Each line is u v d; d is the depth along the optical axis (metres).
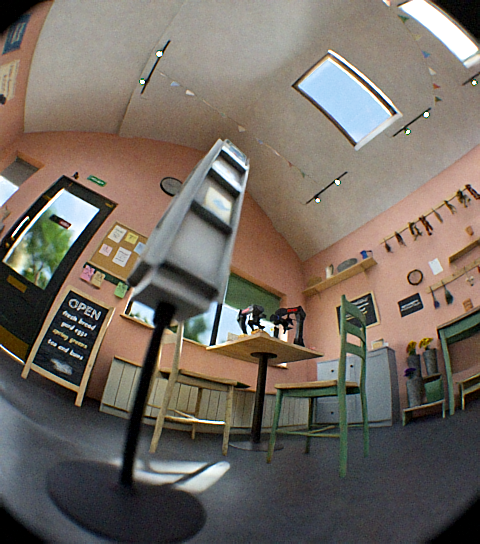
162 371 1.054
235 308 2.779
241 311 1.870
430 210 1.960
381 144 2.249
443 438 0.367
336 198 3.232
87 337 1.125
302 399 1.989
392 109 1.926
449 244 1.604
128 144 2.679
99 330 1.223
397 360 1.763
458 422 0.437
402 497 0.141
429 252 1.873
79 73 1.224
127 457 0.270
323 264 3.666
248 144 3.646
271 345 1.231
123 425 0.836
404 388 1.502
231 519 0.213
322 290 3.397
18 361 0.836
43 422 0.346
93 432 0.534
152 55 1.526
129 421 0.328
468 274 1.267
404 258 2.220
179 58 1.785
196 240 0.582
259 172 3.836
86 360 1.021
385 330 2.096
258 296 3.177
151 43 1.358
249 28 1.498
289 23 1.414
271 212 4.127
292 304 3.359
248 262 3.142
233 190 0.813
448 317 1.381
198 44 1.635
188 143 3.597
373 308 2.386
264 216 4.109
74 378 0.885
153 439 0.621
